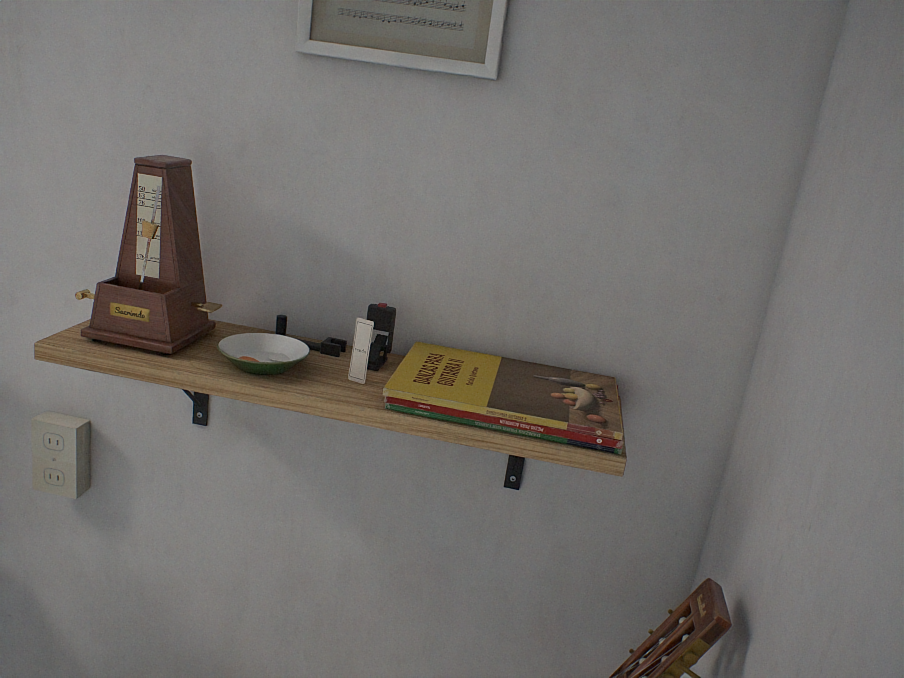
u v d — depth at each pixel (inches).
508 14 36.80
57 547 49.71
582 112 37.46
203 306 38.77
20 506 49.29
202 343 39.72
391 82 38.52
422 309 41.45
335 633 48.05
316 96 39.30
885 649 20.85
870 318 25.81
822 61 35.21
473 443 34.48
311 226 41.19
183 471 46.63
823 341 29.80
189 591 48.97
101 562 49.46
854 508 24.36
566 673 46.15
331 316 42.40
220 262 42.59
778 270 37.73
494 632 46.18
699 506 41.95
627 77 36.71
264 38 38.93
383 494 44.86
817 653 25.12
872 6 31.23
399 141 39.24
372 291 41.63
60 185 42.87
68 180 42.72
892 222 25.46
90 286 44.26
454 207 39.70
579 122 37.60
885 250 25.61
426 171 39.43
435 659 47.38
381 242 40.82
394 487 44.63
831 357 28.66
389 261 41.03
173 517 47.64
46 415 46.37
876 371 24.59
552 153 38.20
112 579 49.69
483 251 40.07
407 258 40.82
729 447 40.80
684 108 36.68
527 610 45.41
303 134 39.93
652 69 36.44
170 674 51.05
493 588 45.38
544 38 36.83
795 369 32.49
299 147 40.15
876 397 24.25
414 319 41.68
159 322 37.08
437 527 44.88
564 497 43.09
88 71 40.86
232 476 46.17
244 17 38.81
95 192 42.65
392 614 46.99
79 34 40.40
